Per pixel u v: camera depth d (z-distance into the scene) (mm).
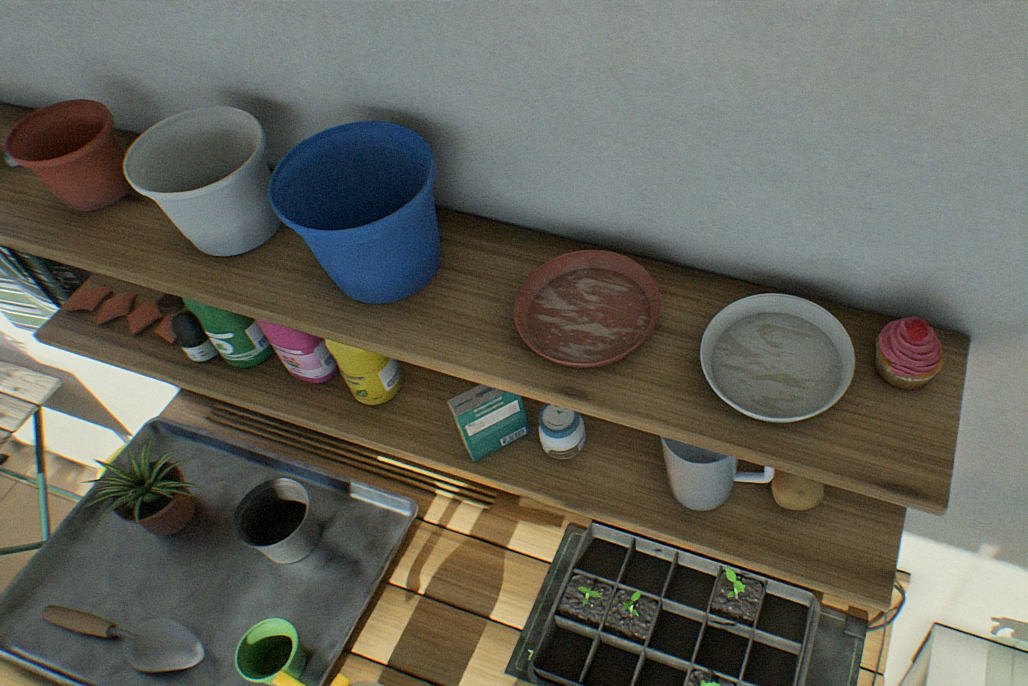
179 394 1709
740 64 738
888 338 831
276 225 1002
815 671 1343
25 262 1441
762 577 1383
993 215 768
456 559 1477
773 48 716
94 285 1390
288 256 980
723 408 837
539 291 934
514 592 1438
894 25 665
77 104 1028
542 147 896
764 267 920
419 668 1362
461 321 913
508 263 966
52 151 1034
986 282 831
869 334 891
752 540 1088
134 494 1416
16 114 1161
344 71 910
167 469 1473
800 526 1098
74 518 1507
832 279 899
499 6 778
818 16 680
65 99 1129
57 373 2003
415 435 1197
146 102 1073
